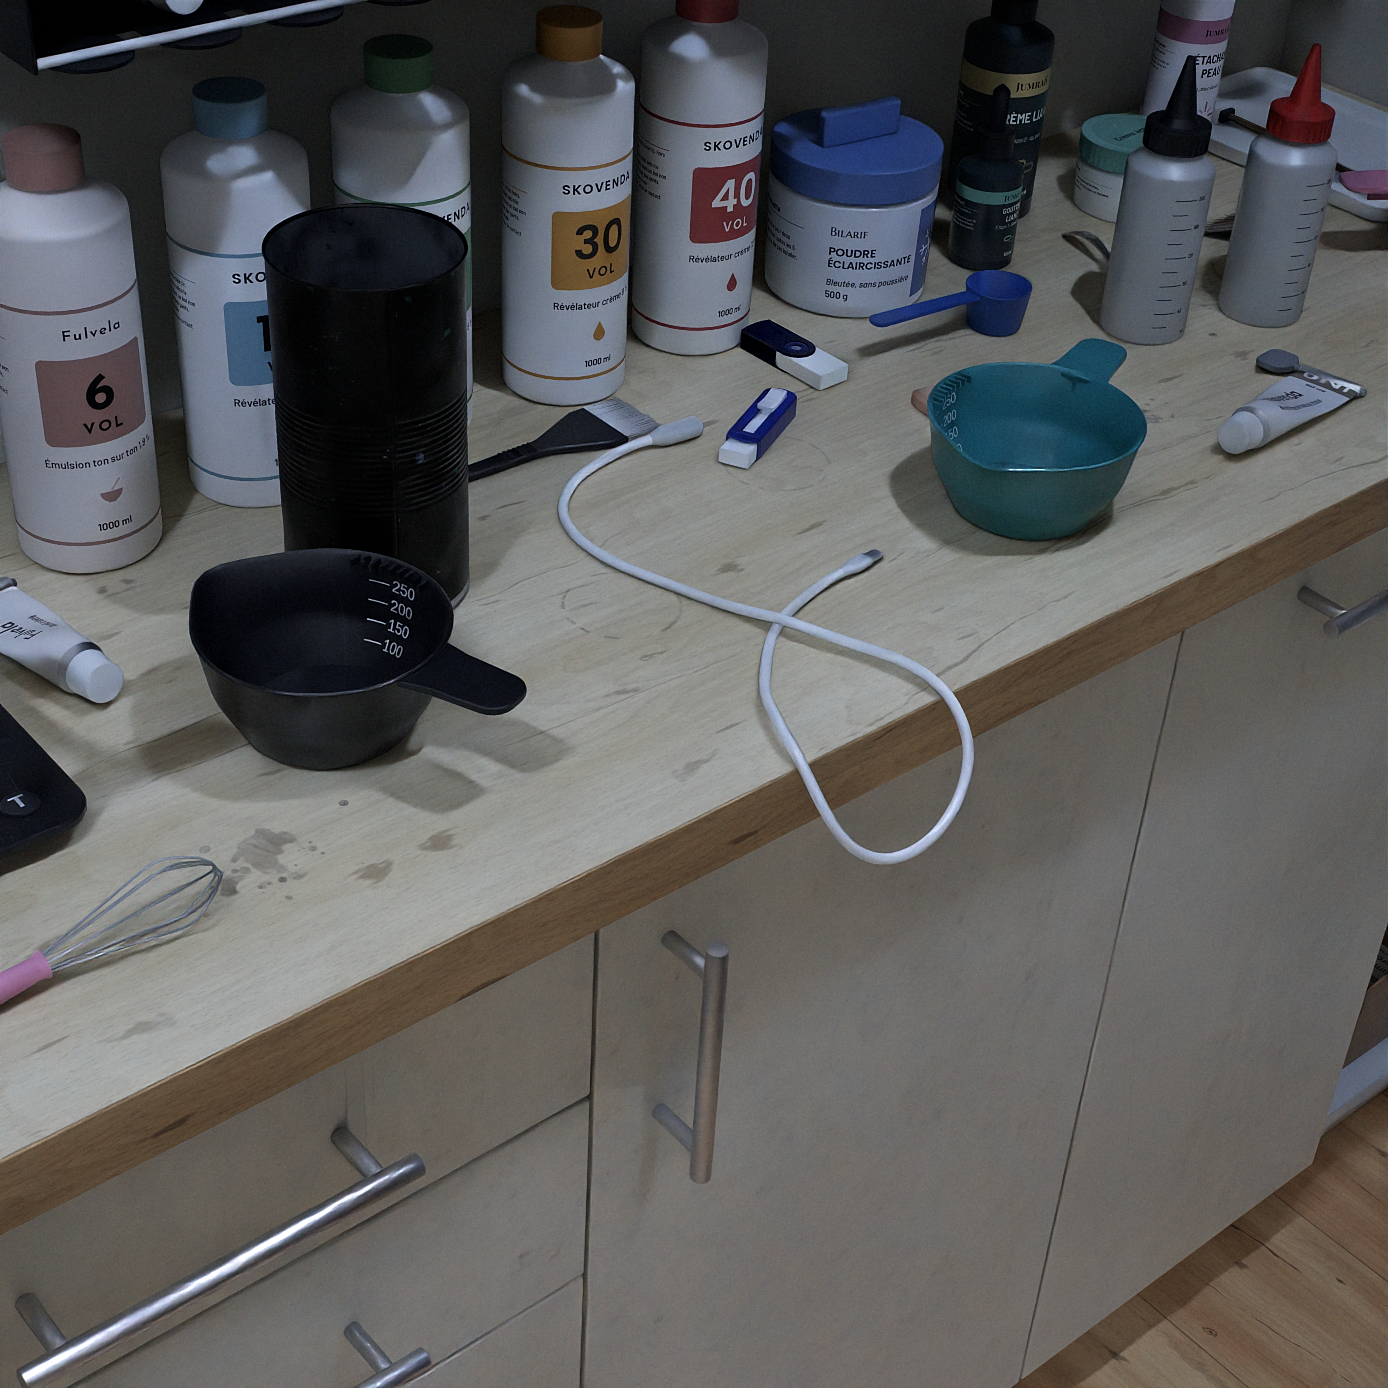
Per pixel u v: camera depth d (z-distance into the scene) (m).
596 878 1.051
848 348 1.485
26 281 1.118
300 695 1.041
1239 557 1.307
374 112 1.237
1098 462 1.340
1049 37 1.593
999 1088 1.503
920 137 1.508
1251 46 1.922
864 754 1.149
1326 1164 2.133
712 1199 1.323
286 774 1.093
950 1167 1.513
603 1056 1.174
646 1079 1.212
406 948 0.998
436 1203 1.140
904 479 1.351
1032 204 1.690
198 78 1.275
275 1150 1.035
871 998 1.329
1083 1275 1.767
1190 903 1.557
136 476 1.206
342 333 1.089
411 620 1.142
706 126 1.369
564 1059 1.152
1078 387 1.343
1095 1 1.757
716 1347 1.419
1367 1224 2.075
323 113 1.341
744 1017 1.246
